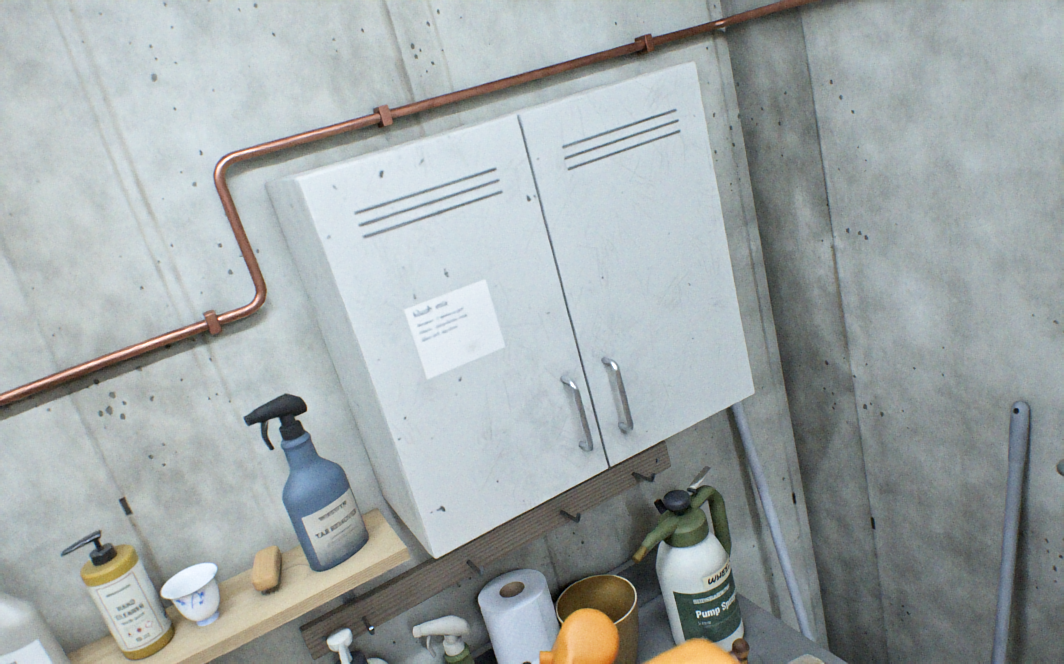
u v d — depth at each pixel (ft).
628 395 3.778
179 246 3.543
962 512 4.476
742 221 5.032
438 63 3.940
